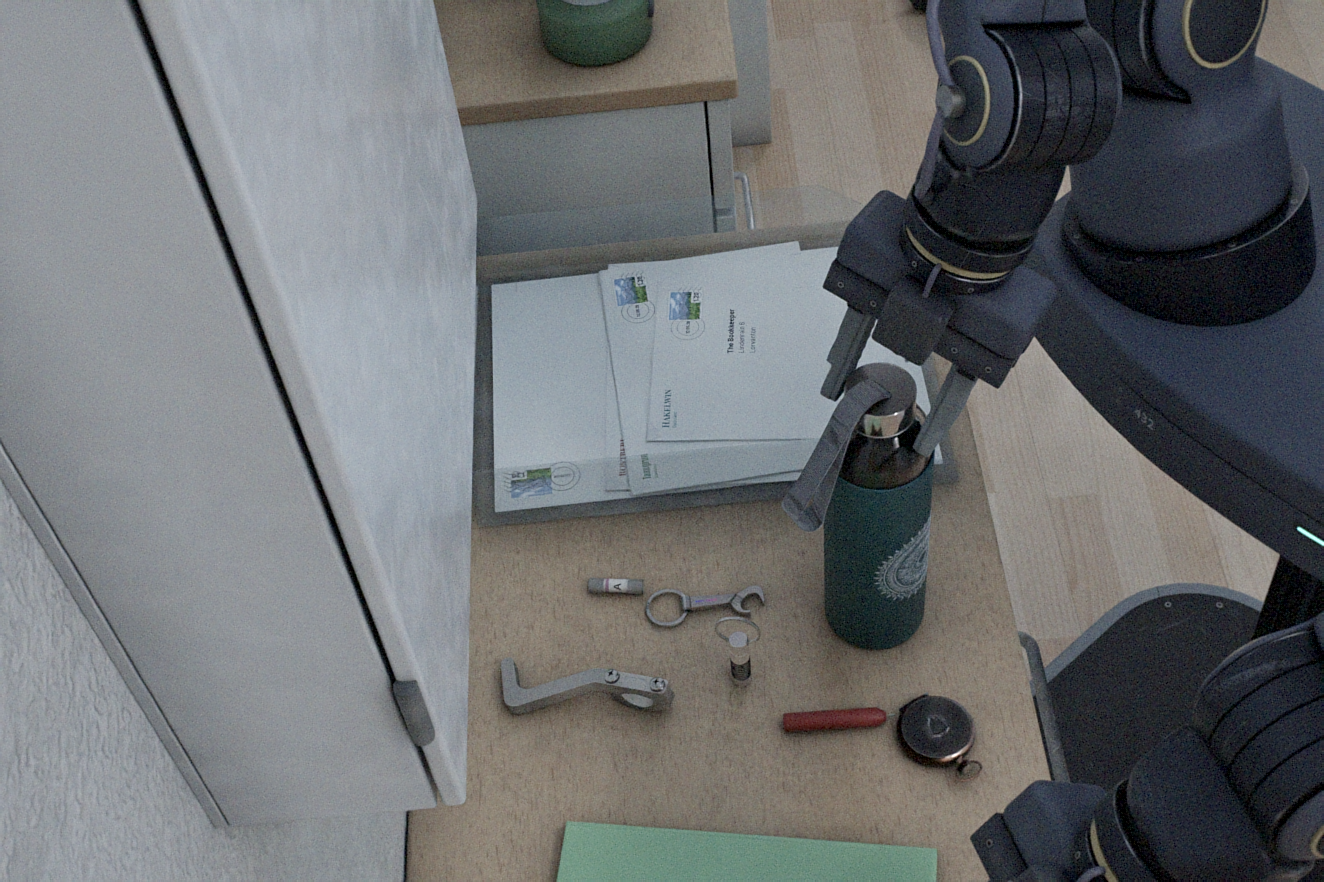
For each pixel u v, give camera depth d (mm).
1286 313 1111
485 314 1364
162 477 522
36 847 520
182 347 479
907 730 1086
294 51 507
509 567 1206
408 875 1064
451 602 703
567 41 1342
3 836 498
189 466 519
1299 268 1111
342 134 568
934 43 820
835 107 2773
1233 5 1017
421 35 770
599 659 1152
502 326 1345
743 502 1225
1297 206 1093
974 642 1136
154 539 546
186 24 398
